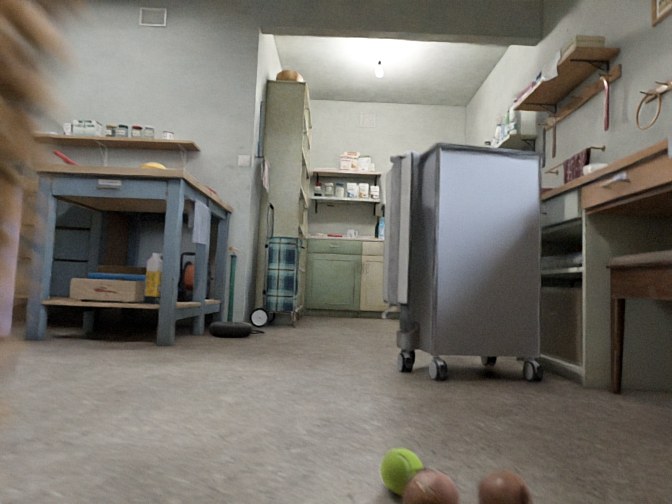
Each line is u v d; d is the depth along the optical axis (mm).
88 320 2846
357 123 5730
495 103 4665
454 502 602
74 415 1090
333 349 2445
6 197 124
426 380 1698
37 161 129
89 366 1700
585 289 1709
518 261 1791
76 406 1167
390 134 5723
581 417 1263
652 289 1428
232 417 1127
